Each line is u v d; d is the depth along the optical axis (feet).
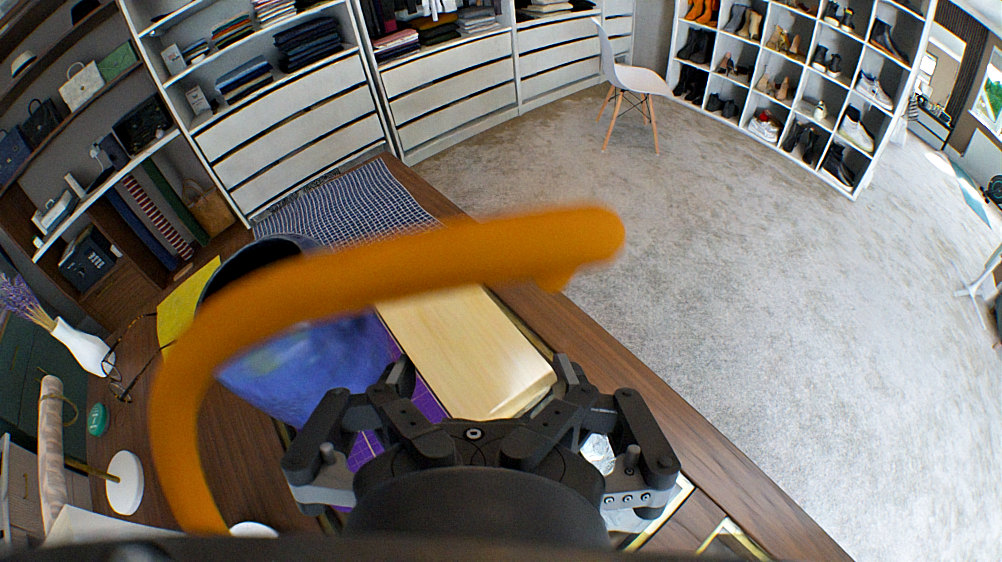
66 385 2.976
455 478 0.226
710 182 5.997
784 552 0.584
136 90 3.954
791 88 5.891
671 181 6.109
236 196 5.236
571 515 0.208
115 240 4.239
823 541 0.548
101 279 4.262
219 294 0.852
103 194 3.931
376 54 5.494
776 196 5.573
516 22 6.795
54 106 2.464
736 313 4.202
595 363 1.135
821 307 3.939
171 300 1.585
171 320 1.486
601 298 4.698
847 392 3.036
